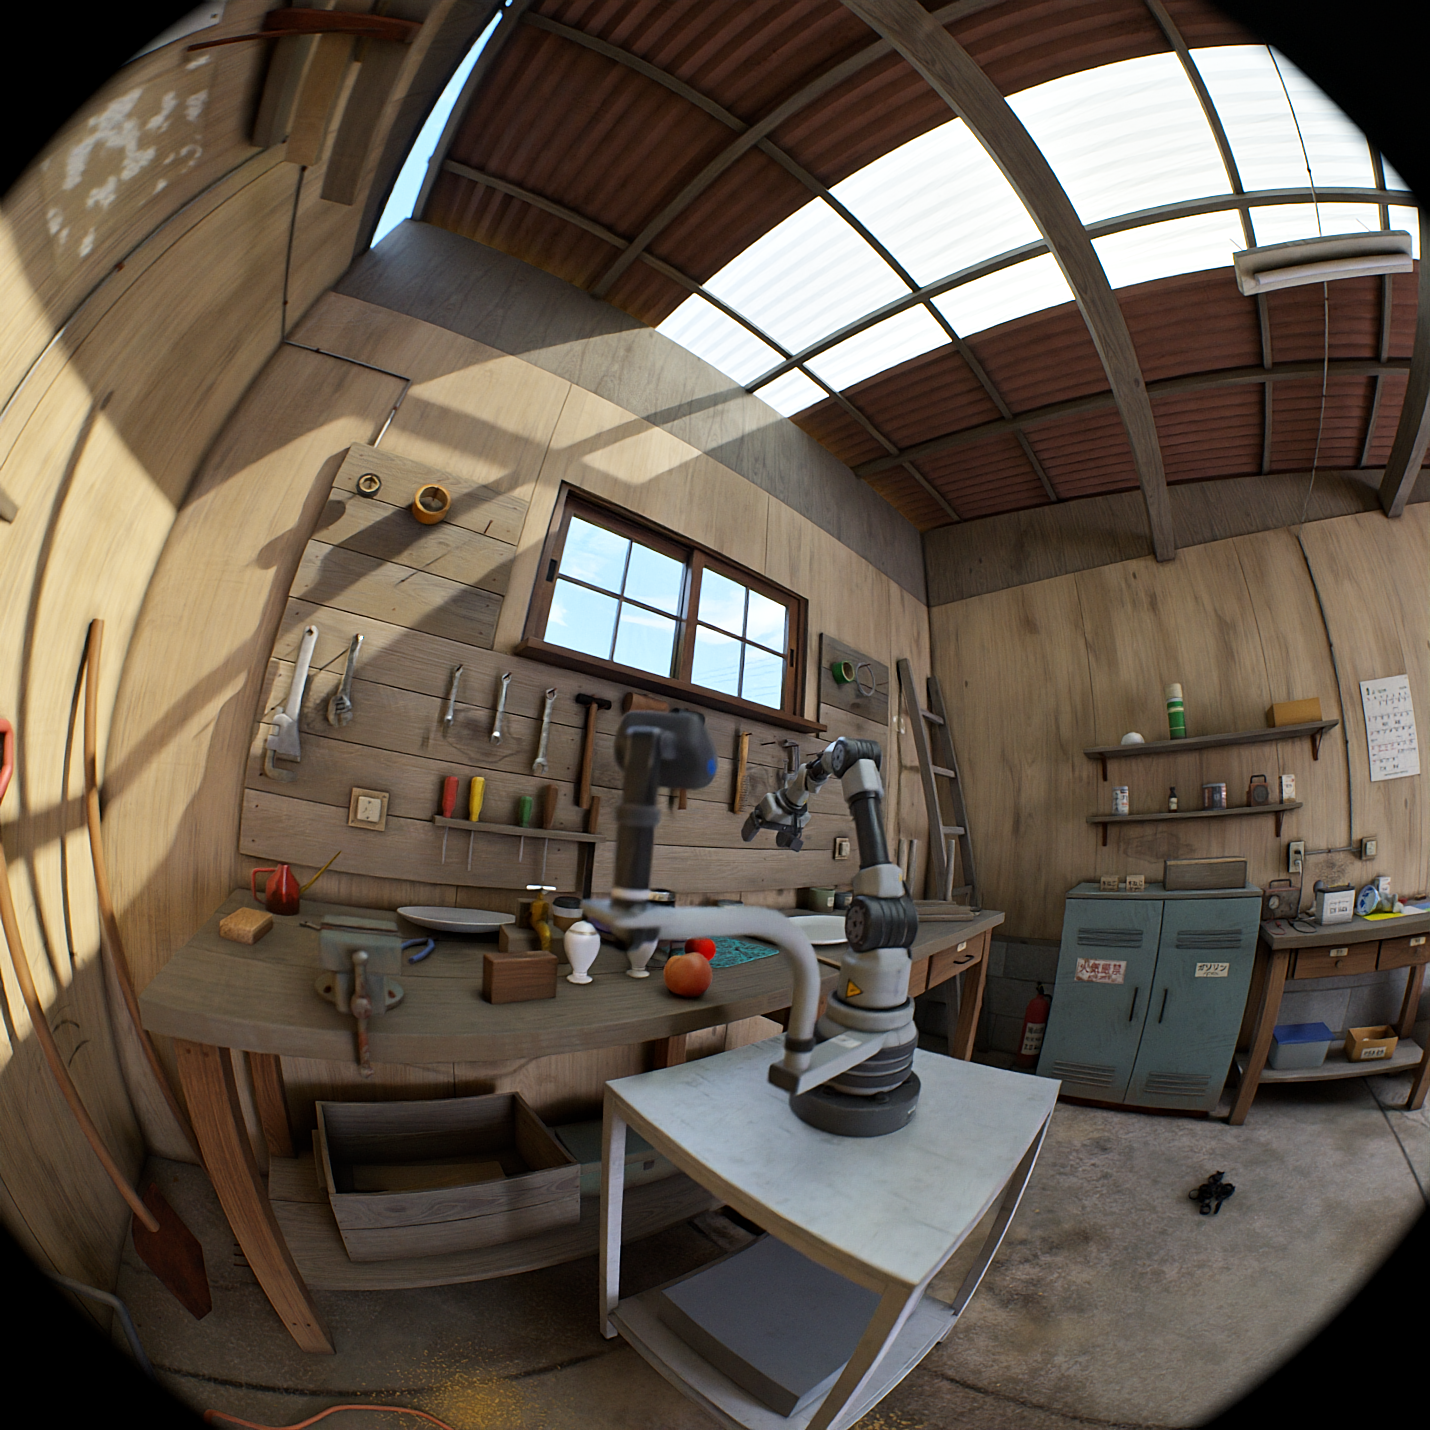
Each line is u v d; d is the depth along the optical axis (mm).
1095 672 1908
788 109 624
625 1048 1234
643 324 1609
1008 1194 438
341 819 867
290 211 396
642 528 1558
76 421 202
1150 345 1016
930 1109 486
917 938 1232
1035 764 2083
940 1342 323
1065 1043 1283
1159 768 1585
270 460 790
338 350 876
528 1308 439
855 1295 409
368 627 947
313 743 846
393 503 992
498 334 1213
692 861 1448
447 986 604
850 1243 254
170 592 639
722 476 1754
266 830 752
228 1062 314
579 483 1360
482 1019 526
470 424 1145
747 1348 303
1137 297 856
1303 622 1053
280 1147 514
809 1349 292
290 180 315
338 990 389
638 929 337
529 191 966
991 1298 413
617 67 512
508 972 608
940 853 2002
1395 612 613
